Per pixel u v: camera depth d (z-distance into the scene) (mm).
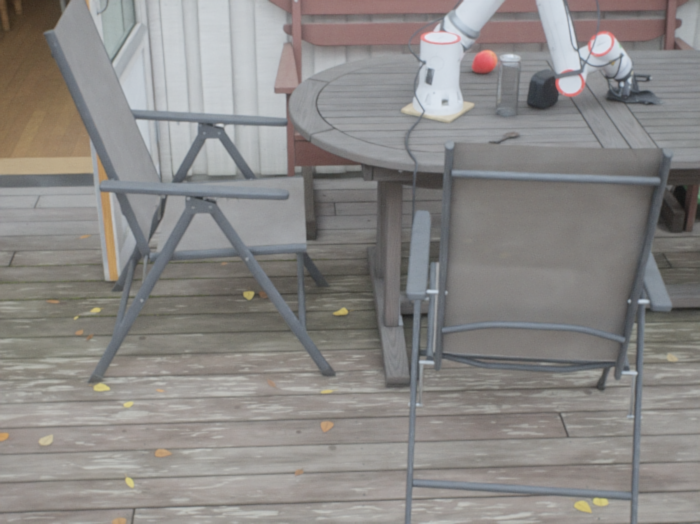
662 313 3873
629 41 4508
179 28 4487
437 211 4567
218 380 3510
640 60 3860
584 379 3522
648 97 3533
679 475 3117
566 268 2595
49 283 4040
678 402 3417
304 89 3598
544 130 3302
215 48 4532
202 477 3101
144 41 4410
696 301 3836
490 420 3334
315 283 4045
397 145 3198
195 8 4475
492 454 3193
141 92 4422
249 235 3440
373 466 3145
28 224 4451
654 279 2735
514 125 3334
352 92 3578
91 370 3558
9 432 3278
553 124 3342
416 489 3059
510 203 2475
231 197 3213
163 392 3453
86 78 3260
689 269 4146
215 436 3262
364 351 3657
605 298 2662
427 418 3341
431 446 3224
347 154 3172
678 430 3295
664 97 3546
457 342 2821
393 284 3571
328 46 4552
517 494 3045
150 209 3528
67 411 3367
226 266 4154
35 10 7051
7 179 4812
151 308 3891
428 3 4421
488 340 2802
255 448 3214
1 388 3471
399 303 3614
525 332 2766
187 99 4627
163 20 4469
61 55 3072
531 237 2536
